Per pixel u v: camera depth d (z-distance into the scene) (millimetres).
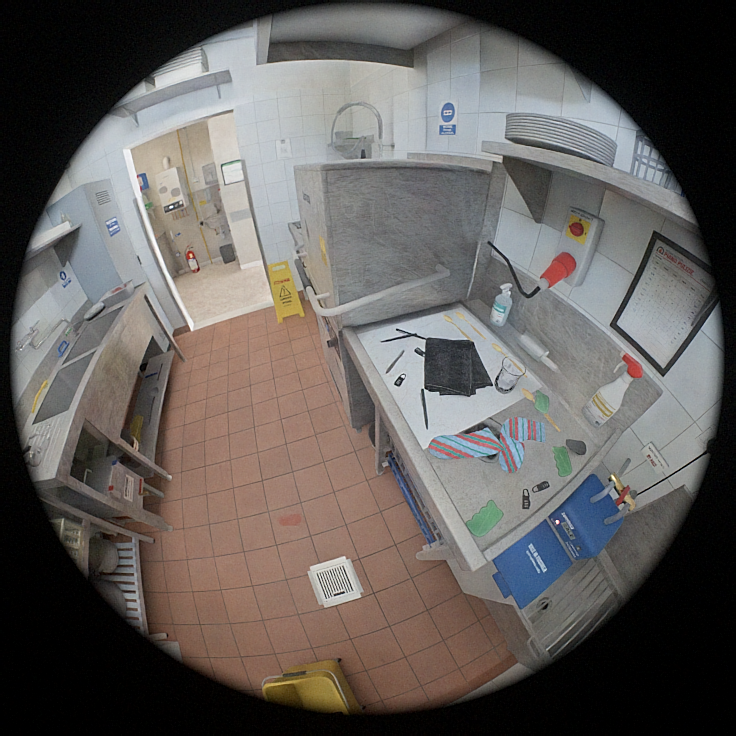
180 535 1033
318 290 1171
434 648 659
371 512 1230
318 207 688
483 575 637
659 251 329
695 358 290
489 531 448
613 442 518
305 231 1081
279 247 2312
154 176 2329
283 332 2362
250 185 1790
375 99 1228
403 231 763
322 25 425
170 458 1402
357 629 764
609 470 611
